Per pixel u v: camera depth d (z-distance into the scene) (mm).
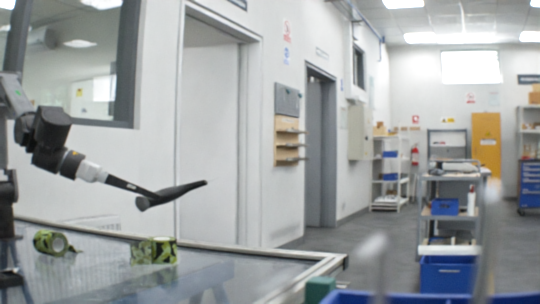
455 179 3220
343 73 6272
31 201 1809
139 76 2509
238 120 3947
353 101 6673
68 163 759
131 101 2488
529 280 2830
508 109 8650
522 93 8521
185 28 4440
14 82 932
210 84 4013
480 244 122
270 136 4060
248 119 3903
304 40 4876
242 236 3877
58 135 733
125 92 2489
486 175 3913
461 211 3398
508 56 8648
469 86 9008
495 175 8273
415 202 8979
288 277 147
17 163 1747
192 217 4045
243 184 3889
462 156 9039
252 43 3912
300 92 4741
